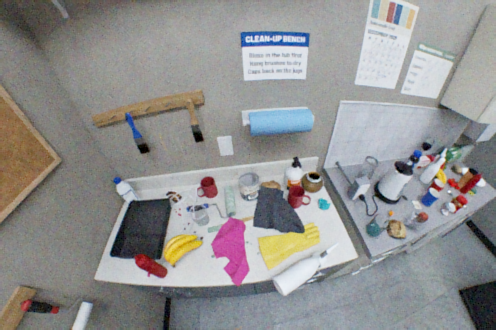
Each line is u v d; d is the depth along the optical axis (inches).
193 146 32.07
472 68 20.58
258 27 19.50
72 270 17.05
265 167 37.57
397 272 46.31
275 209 31.91
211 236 28.47
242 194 33.60
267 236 27.78
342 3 17.30
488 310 24.27
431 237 39.45
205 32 18.98
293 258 24.99
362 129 34.06
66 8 11.69
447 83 26.72
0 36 8.46
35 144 13.98
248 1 16.83
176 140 30.48
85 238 21.29
